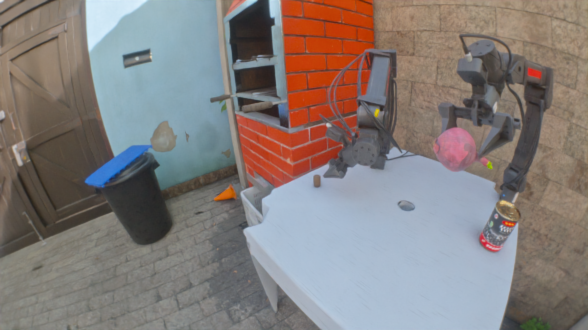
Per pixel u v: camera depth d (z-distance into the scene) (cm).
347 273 38.7
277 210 59.0
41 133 99.5
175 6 138.5
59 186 124.7
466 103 29.6
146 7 123.0
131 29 123.5
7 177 74.2
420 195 59.3
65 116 116.2
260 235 50.3
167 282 108.6
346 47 81.2
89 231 142.3
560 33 24.2
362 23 81.9
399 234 46.5
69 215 134.1
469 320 23.1
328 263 41.5
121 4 107.5
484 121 27.3
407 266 37.8
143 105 155.4
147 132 165.3
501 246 33.0
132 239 140.8
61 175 122.8
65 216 130.8
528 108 35.4
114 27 112.9
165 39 146.3
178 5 139.7
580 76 23.1
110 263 114.1
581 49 18.7
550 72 25.2
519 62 23.6
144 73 146.2
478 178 63.2
